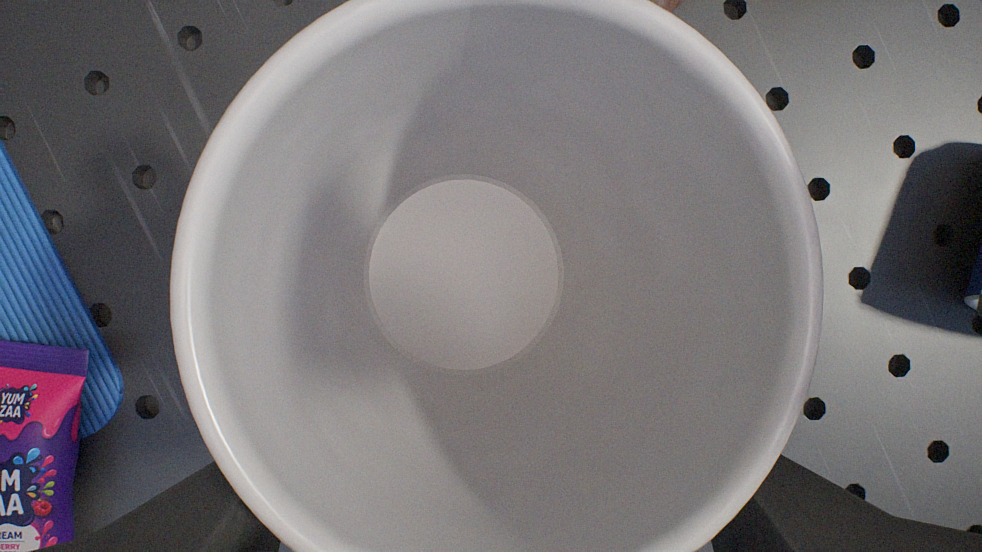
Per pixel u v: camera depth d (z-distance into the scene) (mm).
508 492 125
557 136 146
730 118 94
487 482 130
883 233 371
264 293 113
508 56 111
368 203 166
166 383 356
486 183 182
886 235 371
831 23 366
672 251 134
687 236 126
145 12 349
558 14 92
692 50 90
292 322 130
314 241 144
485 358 185
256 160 91
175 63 351
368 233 176
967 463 378
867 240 371
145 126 351
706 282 121
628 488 111
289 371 119
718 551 118
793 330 95
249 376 98
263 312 112
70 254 352
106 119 350
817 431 373
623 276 157
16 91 348
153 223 353
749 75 365
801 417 373
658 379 130
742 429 98
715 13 363
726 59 91
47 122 349
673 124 109
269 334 114
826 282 371
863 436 375
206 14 351
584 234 171
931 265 373
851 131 369
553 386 165
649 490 107
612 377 148
